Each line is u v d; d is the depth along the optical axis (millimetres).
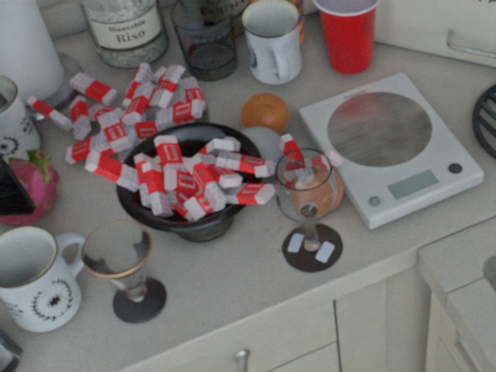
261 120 1018
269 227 962
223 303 894
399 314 1109
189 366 938
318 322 1004
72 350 856
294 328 988
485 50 1125
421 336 1191
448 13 1111
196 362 939
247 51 1172
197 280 914
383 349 1144
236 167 885
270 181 1009
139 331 871
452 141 1018
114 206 984
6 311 888
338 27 1066
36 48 1039
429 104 1099
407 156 1001
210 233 944
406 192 963
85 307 891
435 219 970
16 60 1026
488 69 1145
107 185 1006
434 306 1044
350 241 949
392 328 1129
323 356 1075
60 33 1187
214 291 904
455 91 1115
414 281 1062
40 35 1041
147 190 886
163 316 883
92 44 1183
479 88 1119
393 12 1135
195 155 894
